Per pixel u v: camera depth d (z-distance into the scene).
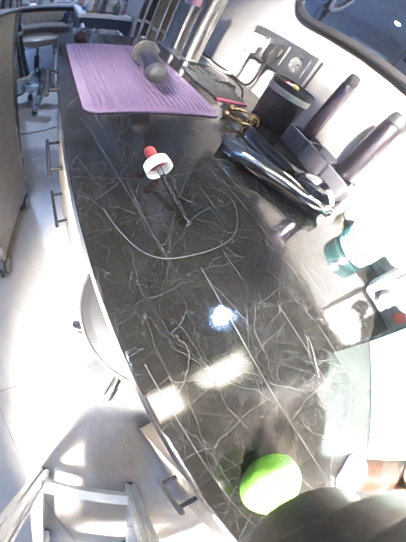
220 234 0.212
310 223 0.287
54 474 0.519
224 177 0.256
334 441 0.161
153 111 0.266
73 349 0.770
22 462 0.486
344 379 0.197
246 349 0.171
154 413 0.126
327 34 0.297
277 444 0.144
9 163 0.613
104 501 0.460
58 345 0.750
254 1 0.366
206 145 0.274
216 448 0.128
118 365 0.407
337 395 0.185
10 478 0.429
